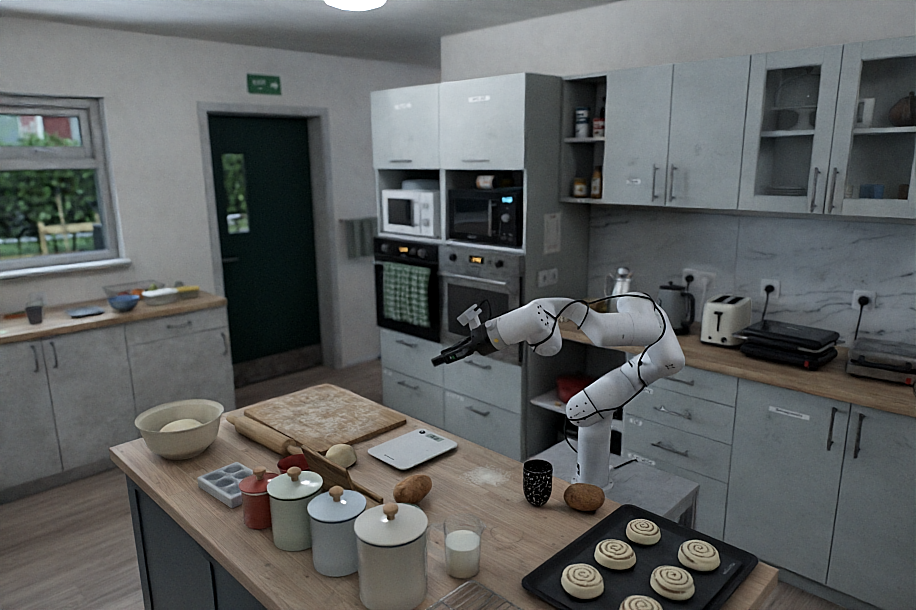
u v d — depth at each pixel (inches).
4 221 312.56
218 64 168.26
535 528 57.86
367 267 213.56
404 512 49.09
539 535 56.78
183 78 162.54
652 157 115.40
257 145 186.88
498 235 131.68
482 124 128.65
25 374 127.85
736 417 102.41
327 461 59.74
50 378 131.13
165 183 163.35
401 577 46.53
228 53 169.68
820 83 94.87
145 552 76.35
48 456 133.08
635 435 116.46
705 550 51.77
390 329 160.13
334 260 203.18
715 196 108.56
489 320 58.90
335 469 59.09
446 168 137.97
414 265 149.40
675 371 65.31
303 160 198.34
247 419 77.60
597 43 133.55
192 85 164.37
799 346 98.86
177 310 146.76
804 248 111.77
